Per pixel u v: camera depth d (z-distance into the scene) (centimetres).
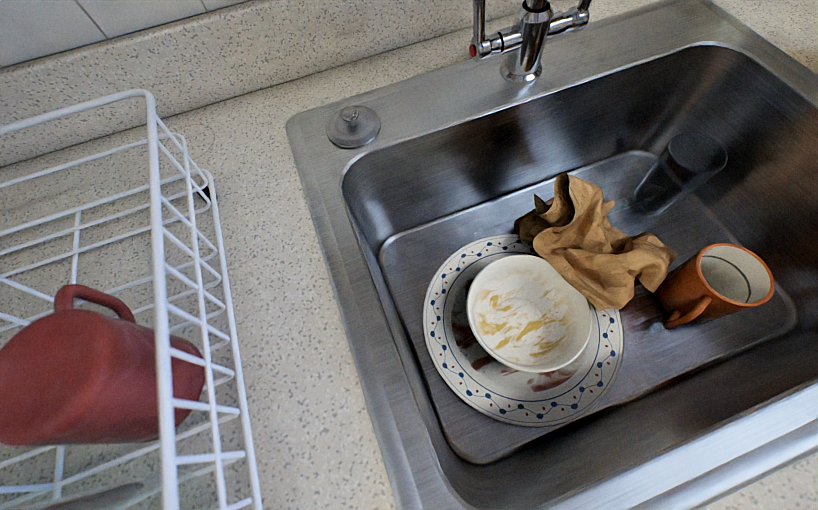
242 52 43.5
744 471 25.7
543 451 39.5
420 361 49.3
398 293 54.0
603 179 60.9
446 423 45.6
